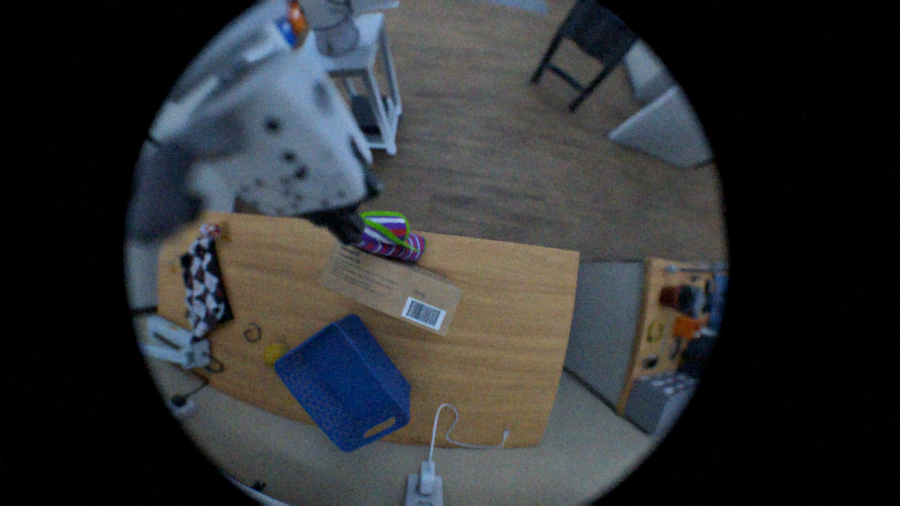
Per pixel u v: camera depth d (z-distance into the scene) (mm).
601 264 863
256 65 79
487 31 1458
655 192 1398
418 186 1407
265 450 364
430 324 298
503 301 505
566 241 1388
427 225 1397
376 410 490
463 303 506
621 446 423
